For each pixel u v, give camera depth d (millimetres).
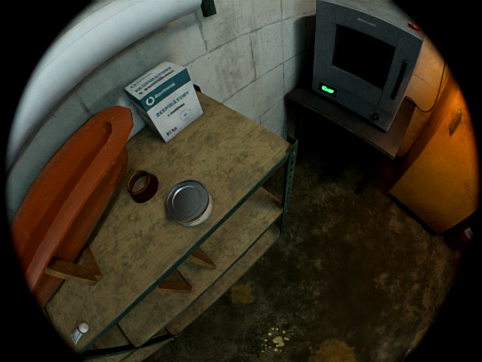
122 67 469
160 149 576
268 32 765
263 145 527
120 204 505
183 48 570
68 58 225
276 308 1084
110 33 258
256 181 479
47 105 251
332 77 916
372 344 842
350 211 1297
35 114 233
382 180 1361
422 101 944
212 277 761
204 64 672
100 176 294
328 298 1061
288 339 977
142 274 406
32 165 387
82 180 297
